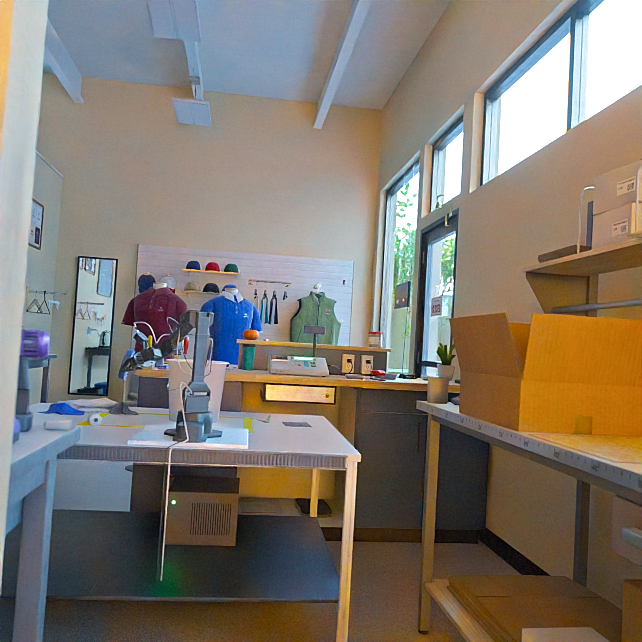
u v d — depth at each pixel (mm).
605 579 2494
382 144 7210
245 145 7127
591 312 2597
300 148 7212
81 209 6856
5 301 788
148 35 5873
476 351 1952
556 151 3118
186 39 4536
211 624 2425
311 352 4077
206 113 5998
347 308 7190
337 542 3536
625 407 1720
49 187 6407
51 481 1245
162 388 3401
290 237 7156
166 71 6646
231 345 5236
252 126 7146
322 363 3739
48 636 2254
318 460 2102
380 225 7130
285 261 7114
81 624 2362
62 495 4197
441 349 4198
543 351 1675
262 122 7163
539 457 1606
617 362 1706
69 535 2678
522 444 1599
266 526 2979
